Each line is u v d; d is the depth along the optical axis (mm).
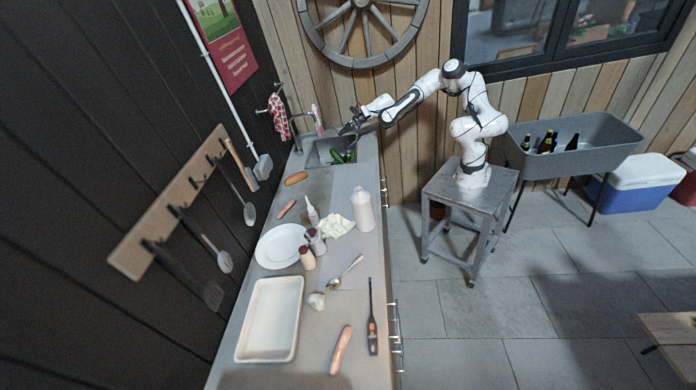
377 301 952
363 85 1797
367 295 977
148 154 759
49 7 562
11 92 492
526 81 1710
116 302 634
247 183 1187
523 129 1852
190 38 980
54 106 554
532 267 1835
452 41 1588
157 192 776
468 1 1466
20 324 472
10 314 461
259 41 1557
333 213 1257
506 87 1738
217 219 1026
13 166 484
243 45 1355
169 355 759
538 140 1887
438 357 1574
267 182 1480
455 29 1546
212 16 1121
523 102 1794
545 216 2101
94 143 622
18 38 511
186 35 961
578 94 1733
